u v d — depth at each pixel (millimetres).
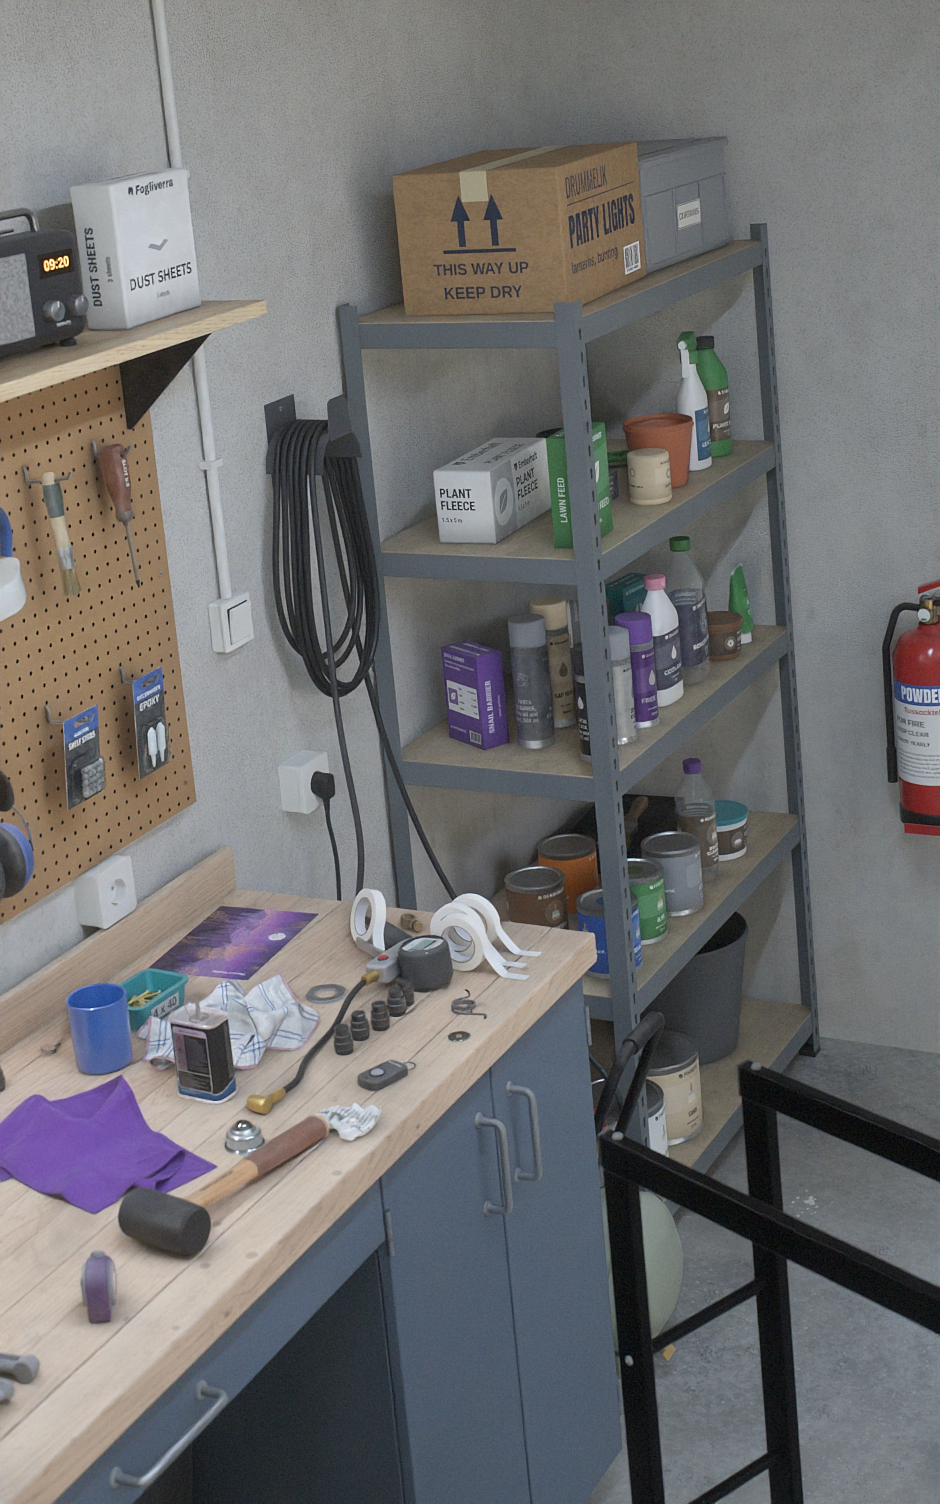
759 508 4789
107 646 3444
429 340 3958
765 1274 2803
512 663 4156
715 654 4561
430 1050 3102
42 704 3312
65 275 3115
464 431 4462
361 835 3654
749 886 4561
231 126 3751
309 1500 3092
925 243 4503
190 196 3654
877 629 4727
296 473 3810
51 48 3345
